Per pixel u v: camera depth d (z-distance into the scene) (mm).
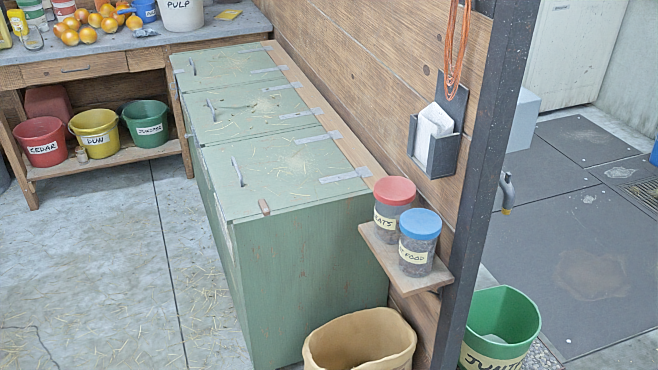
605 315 2242
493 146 1193
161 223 2766
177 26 2620
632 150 3317
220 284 2410
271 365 1943
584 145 3368
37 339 2164
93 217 2809
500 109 1137
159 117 2901
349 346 1913
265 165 1760
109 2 2874
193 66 2340
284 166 1755
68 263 2526
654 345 2128
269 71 2389
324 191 1639
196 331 2194
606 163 3214
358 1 1683
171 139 3080
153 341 2154
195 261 2533
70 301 2331
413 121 1335
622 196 2929
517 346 1800
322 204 1592
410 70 1452
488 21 1089
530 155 3274
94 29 2680
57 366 2059
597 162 3206
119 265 2513
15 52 2431
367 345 1955
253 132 1940
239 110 2081
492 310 2082
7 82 2456
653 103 3386
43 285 2410
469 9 1080
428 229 1357
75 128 2780
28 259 2549
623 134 3498
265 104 2123
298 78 2324
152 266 2507
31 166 2851
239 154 1817
